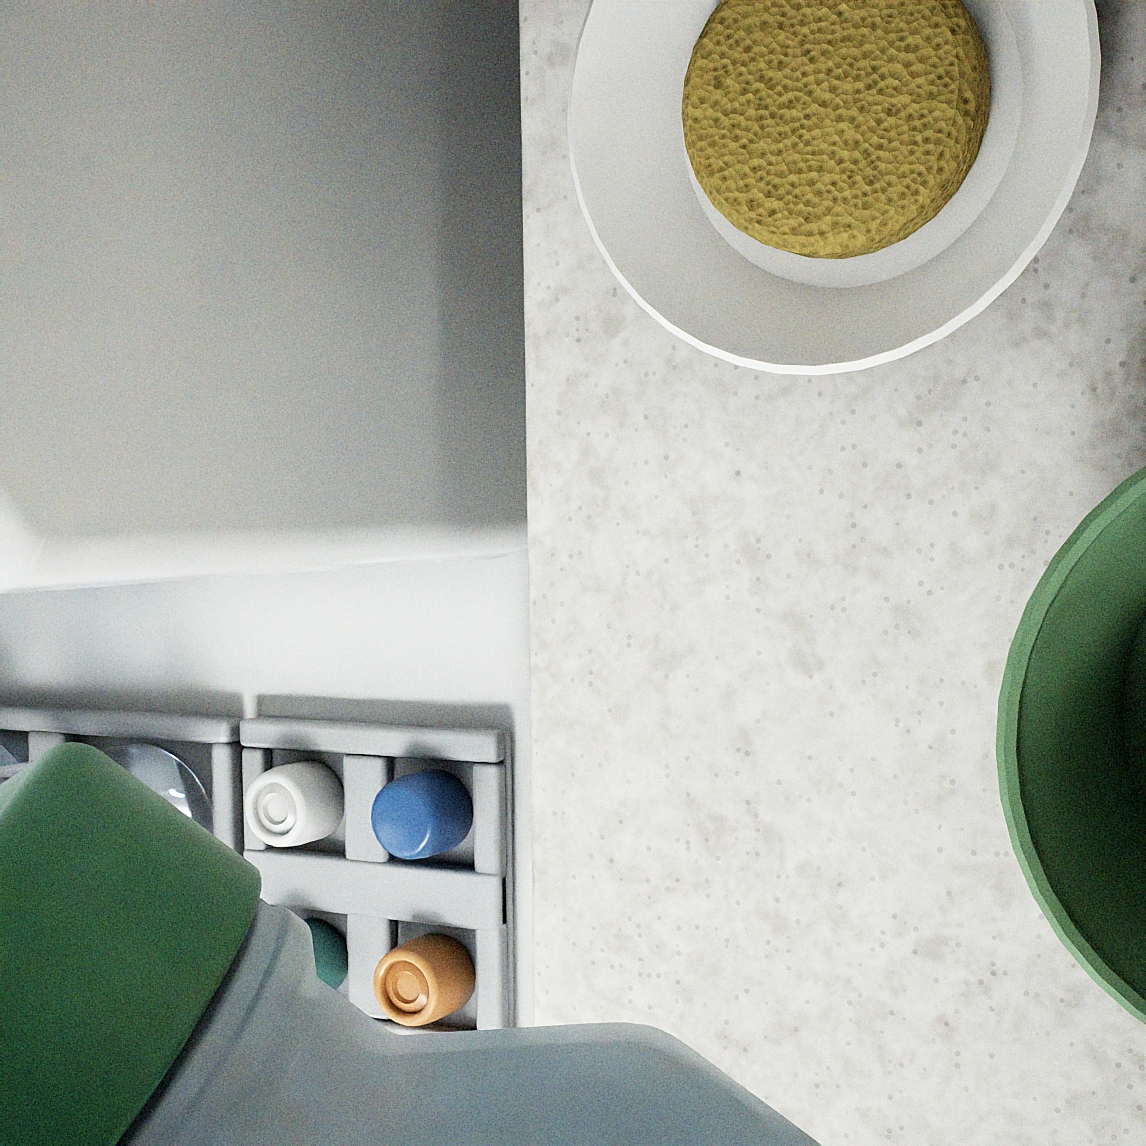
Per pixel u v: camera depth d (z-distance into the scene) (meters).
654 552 0.413
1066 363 0.362
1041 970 0.376
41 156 0.362
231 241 0.415
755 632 0.402
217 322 0.412
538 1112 0.089
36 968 0.081
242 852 0.603
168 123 0.394
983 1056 0.384
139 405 0.390
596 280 0.414
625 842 0.424
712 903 0.414
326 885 0.580
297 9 0.432
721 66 0.371
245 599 0.600
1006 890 0.378
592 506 0.420
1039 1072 0.378
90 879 0.084
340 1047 0.090
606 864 0.427
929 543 0.380
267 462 0.429
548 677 0.431
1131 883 0.334
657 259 0.386
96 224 0.376
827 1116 0.404
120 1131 0.081
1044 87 0.346
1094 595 0.321
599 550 0.421
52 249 0.366
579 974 0.433
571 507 0.423
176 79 0.396
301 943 0.091
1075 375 0.361
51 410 0.368
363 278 0.460
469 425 0.507
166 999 0.083
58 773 0.088
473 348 0.508
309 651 0.588
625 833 0.424
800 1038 0.405
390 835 0.548
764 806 0.405
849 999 0.399
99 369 0.379
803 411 0.392
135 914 0.084
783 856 0.404
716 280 0.385
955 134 0.348
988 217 0.358
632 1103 0.090
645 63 0.388
